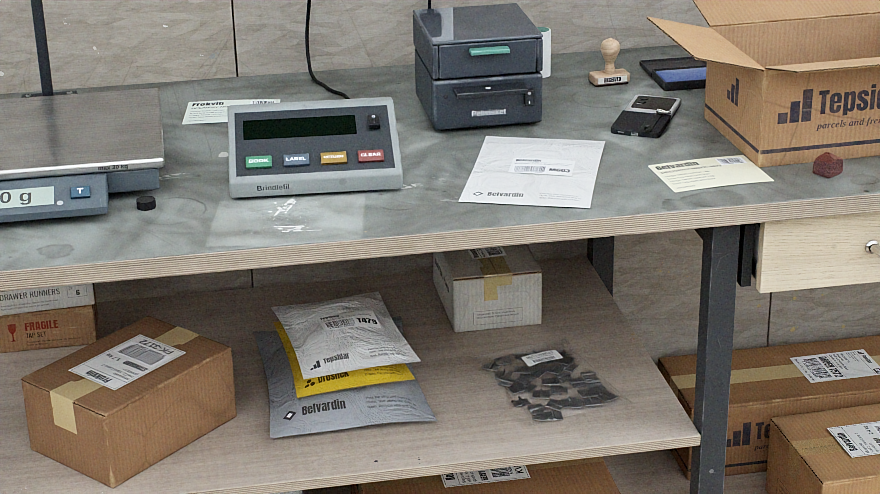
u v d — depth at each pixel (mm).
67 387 2300
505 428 2408
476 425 2418
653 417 2430
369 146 2277
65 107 2426
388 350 2440
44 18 2645
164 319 2760
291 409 2418
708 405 2360
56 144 2281
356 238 2111
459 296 2667
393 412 2418
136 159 2222
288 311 2587
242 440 2391
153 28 2684
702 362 2344
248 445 2377
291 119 2315
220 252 2085
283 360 2557
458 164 2347
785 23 2470
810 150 2319
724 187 2248
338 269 2920
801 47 2492
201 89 2680
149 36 2688
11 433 2421
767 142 2299
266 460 2338
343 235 2121
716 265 2268
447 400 2488
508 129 2477
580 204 2196
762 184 2255
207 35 2705
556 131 2465
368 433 2402
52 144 2281
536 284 2684
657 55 2803
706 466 2403
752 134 2322
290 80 2714
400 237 2120
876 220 2261
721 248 2258
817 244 2260
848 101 2300
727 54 2294
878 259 2287
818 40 2493
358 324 2495
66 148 2266
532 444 2365
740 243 2286
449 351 2634
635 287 3044
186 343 2418
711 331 2310
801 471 2742
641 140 2423
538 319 2711
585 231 2165
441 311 2768
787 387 2954
